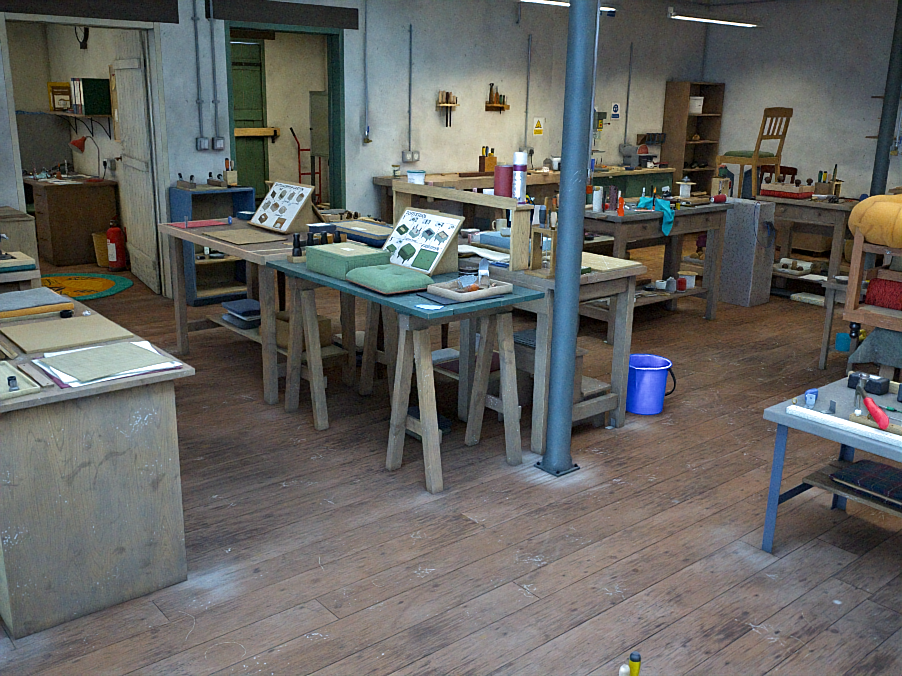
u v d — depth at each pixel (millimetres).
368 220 5659
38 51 9169
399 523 3435
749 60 10209
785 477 3928
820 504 3674
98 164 8209
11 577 2615
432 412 3655
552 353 3808
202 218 6937
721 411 4737
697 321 6622
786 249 7753
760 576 3111
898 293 4574
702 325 6509
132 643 2662
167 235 6801
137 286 7366
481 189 8399
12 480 2554
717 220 6426
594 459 4078
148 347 2994
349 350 4939
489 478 3852
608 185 9159
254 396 4809
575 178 3572
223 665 2571
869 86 9221
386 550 3231
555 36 8980
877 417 2914
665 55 10172
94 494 2725
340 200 7763
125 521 2812
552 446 3901
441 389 4988
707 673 2582
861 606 2940
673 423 4548
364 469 3916
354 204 7845
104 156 8431
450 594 2958
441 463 3996
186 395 4801
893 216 4295
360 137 7730
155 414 2798
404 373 3732
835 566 3190
